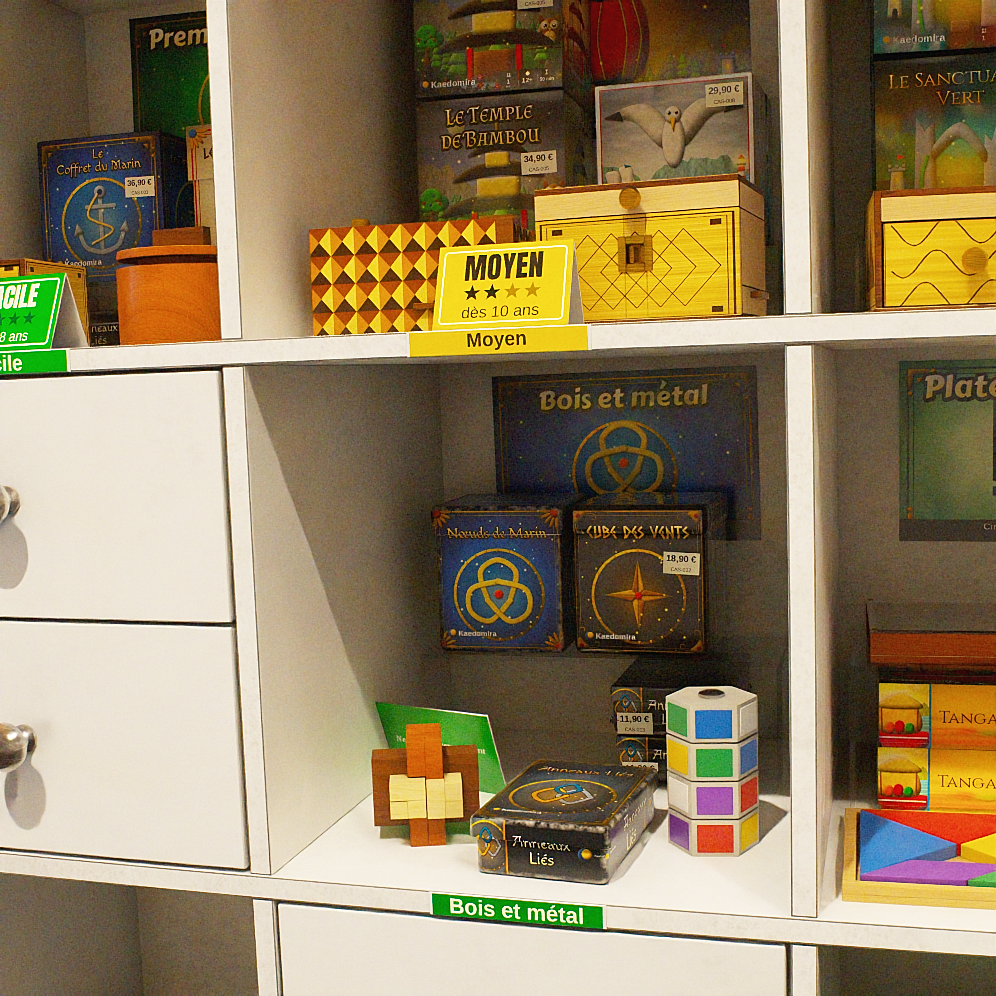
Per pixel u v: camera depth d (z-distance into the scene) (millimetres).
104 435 868
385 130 1075
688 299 809
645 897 812
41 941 1195
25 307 891
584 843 829
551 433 1179
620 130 1004
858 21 1073
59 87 1229
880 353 1095
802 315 738
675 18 1112
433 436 1186
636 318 822
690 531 1012
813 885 768
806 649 756
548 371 1175
